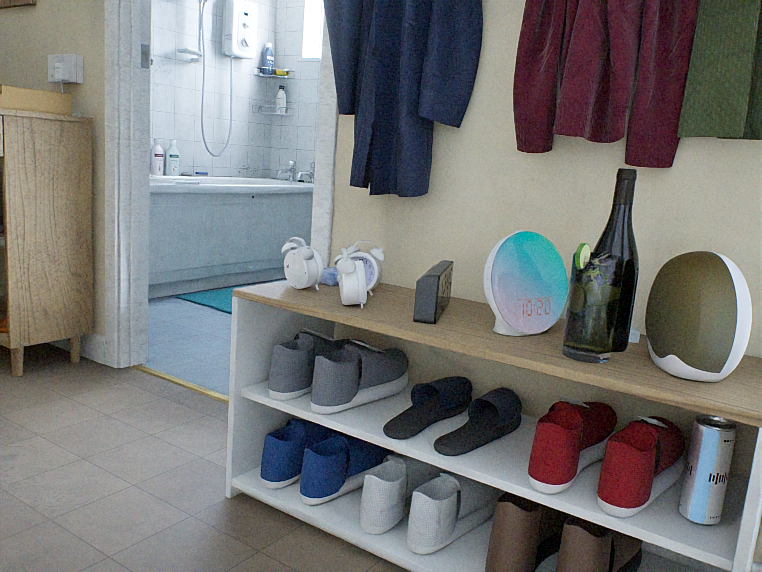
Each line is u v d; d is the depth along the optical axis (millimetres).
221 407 1951
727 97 1070
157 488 1469
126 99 2070
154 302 3159
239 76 4322
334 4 1417
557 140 1311
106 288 2187
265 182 4485
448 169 1453
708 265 951
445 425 1304
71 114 2056
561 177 1315
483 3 1365
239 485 1429
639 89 1158
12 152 1922
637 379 965
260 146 4580
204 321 2887
